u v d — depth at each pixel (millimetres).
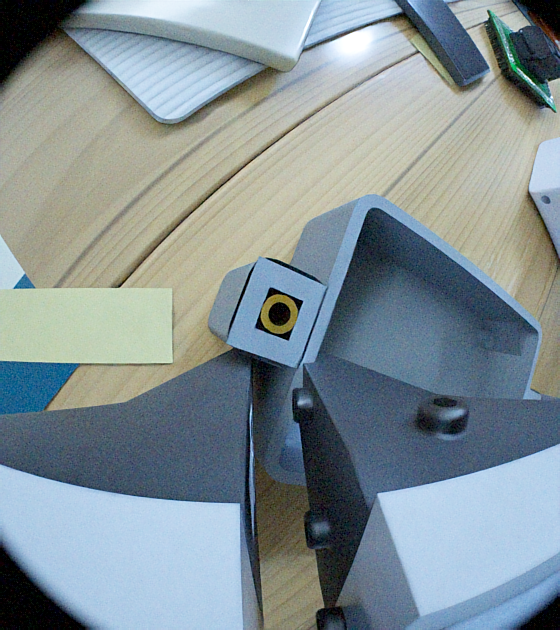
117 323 73
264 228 88
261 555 92
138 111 71
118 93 68
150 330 77
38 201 62
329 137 94
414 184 107
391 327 101
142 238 75
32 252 63
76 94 62
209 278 83
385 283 99
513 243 134
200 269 82
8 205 58
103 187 70
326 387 50
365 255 96
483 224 124
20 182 59
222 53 75
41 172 62
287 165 89
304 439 63
